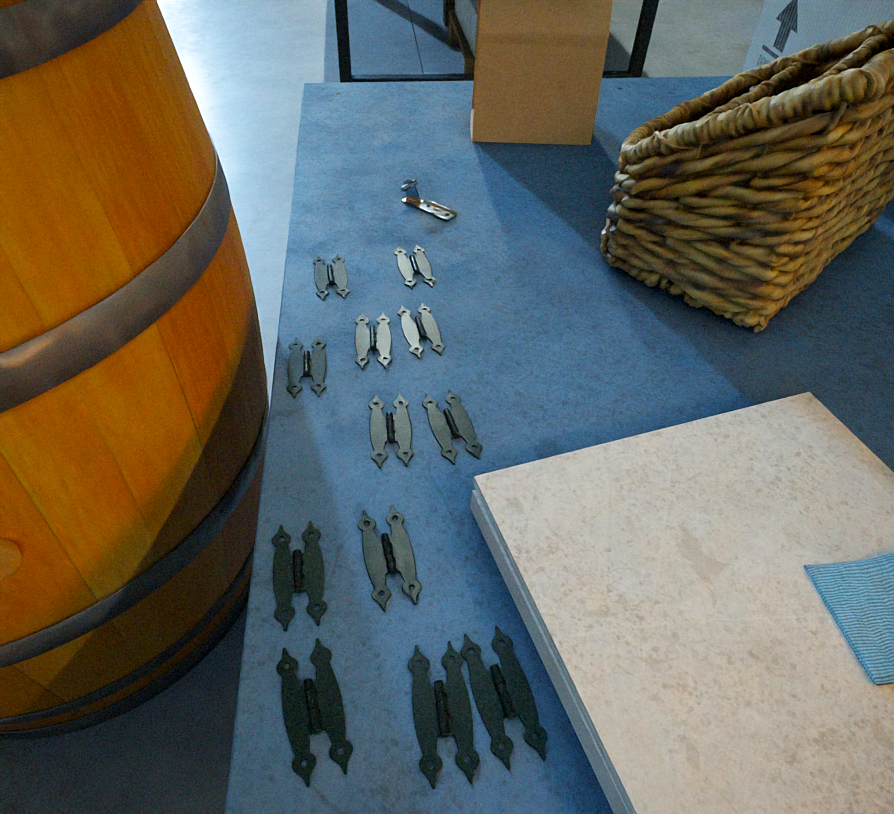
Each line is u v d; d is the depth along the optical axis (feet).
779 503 1.686
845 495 1.707
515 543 1.590
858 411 2.079
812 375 2.190
